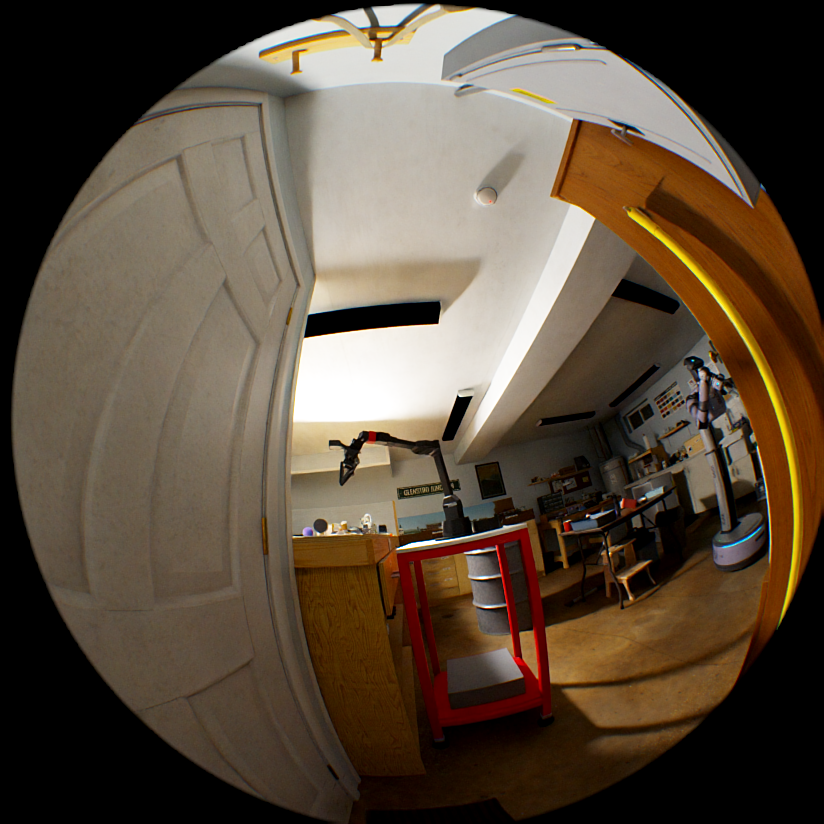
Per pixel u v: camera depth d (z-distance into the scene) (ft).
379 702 1.405
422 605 3.488
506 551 5.989
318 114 1.342
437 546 2.651
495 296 4.884
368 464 11.108
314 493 12.784
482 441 11.025
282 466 2.223
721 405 2.937
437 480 13.629
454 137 1.976
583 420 13.408
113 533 0.353
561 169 1.410
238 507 1.365
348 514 12.392
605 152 0.861
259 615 1.171
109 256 0.265
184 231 0.725
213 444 1.222
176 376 0.900
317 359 5.763
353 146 1.947
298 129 1.466
